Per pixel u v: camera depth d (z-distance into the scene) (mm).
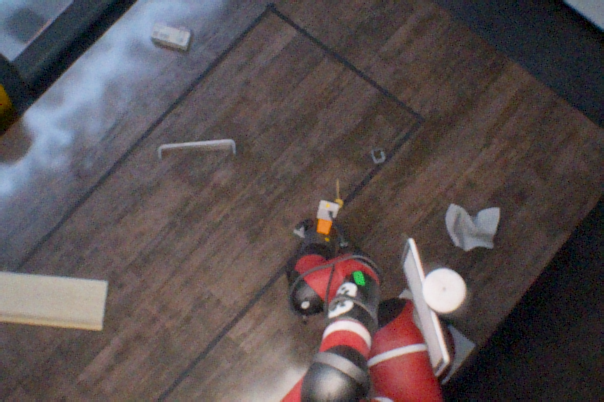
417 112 2834
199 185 2764
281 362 2616
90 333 2636
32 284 2651
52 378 2598
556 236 2725
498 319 2654
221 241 2715
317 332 2641
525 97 2851
